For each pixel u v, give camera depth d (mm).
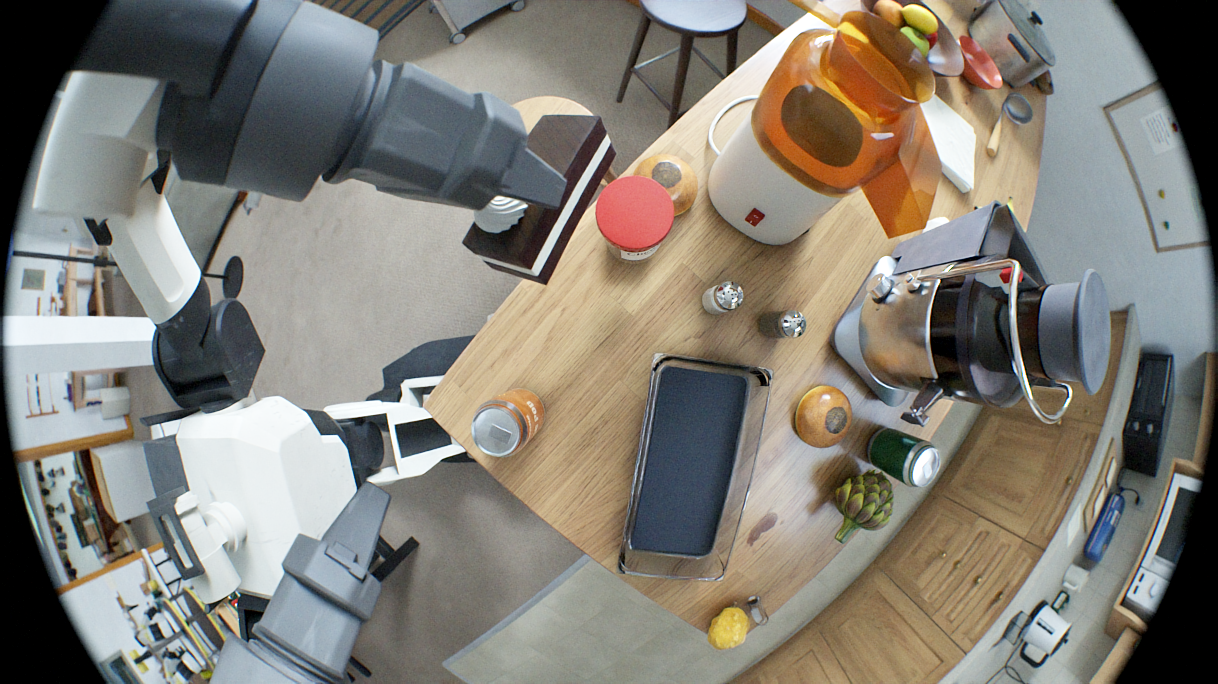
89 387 1195
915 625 867
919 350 322
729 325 503
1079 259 717
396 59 1475
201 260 1427
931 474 375
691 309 505
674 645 1465
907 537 1314
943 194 477
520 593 1493
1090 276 121
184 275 221
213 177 82
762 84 491
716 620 478
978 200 472
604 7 1421
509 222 223
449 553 1505
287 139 92
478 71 1456
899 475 399
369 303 1498
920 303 321
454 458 1317
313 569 125
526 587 1491
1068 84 331
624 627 1474
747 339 502
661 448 505
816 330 497
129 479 1261
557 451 517
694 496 504
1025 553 625
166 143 58
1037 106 438
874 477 435
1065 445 687
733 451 501
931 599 900
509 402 411
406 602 1528
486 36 1451
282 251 1524
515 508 1483
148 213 149
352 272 1500
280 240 1524
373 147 121
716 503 503
